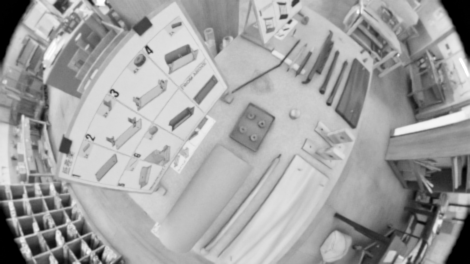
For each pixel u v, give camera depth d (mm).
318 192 414
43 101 1190
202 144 453
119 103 211
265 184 436
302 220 401
